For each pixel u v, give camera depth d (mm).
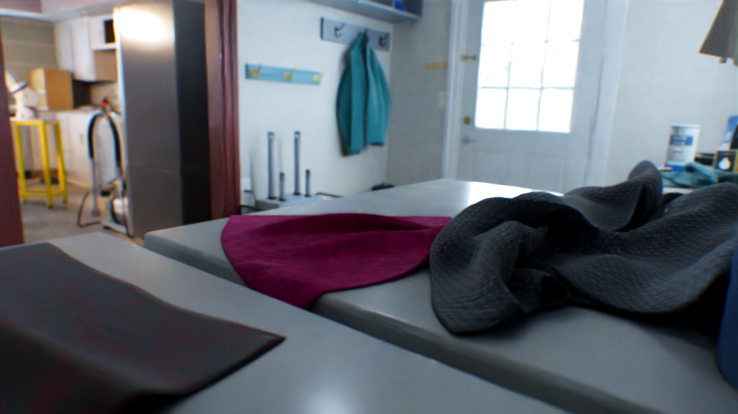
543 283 410
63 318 332
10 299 356
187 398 250
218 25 2677
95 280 402
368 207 742
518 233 415
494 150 3505
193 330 321
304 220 575
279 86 3077
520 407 253
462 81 3580
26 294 369
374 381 272
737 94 2615
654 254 468
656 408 257
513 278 400
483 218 474
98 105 7061
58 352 254
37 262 440
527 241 433
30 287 383
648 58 2841
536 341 326
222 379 268
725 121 2662
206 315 344
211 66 2763
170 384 254
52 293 373
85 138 6033
